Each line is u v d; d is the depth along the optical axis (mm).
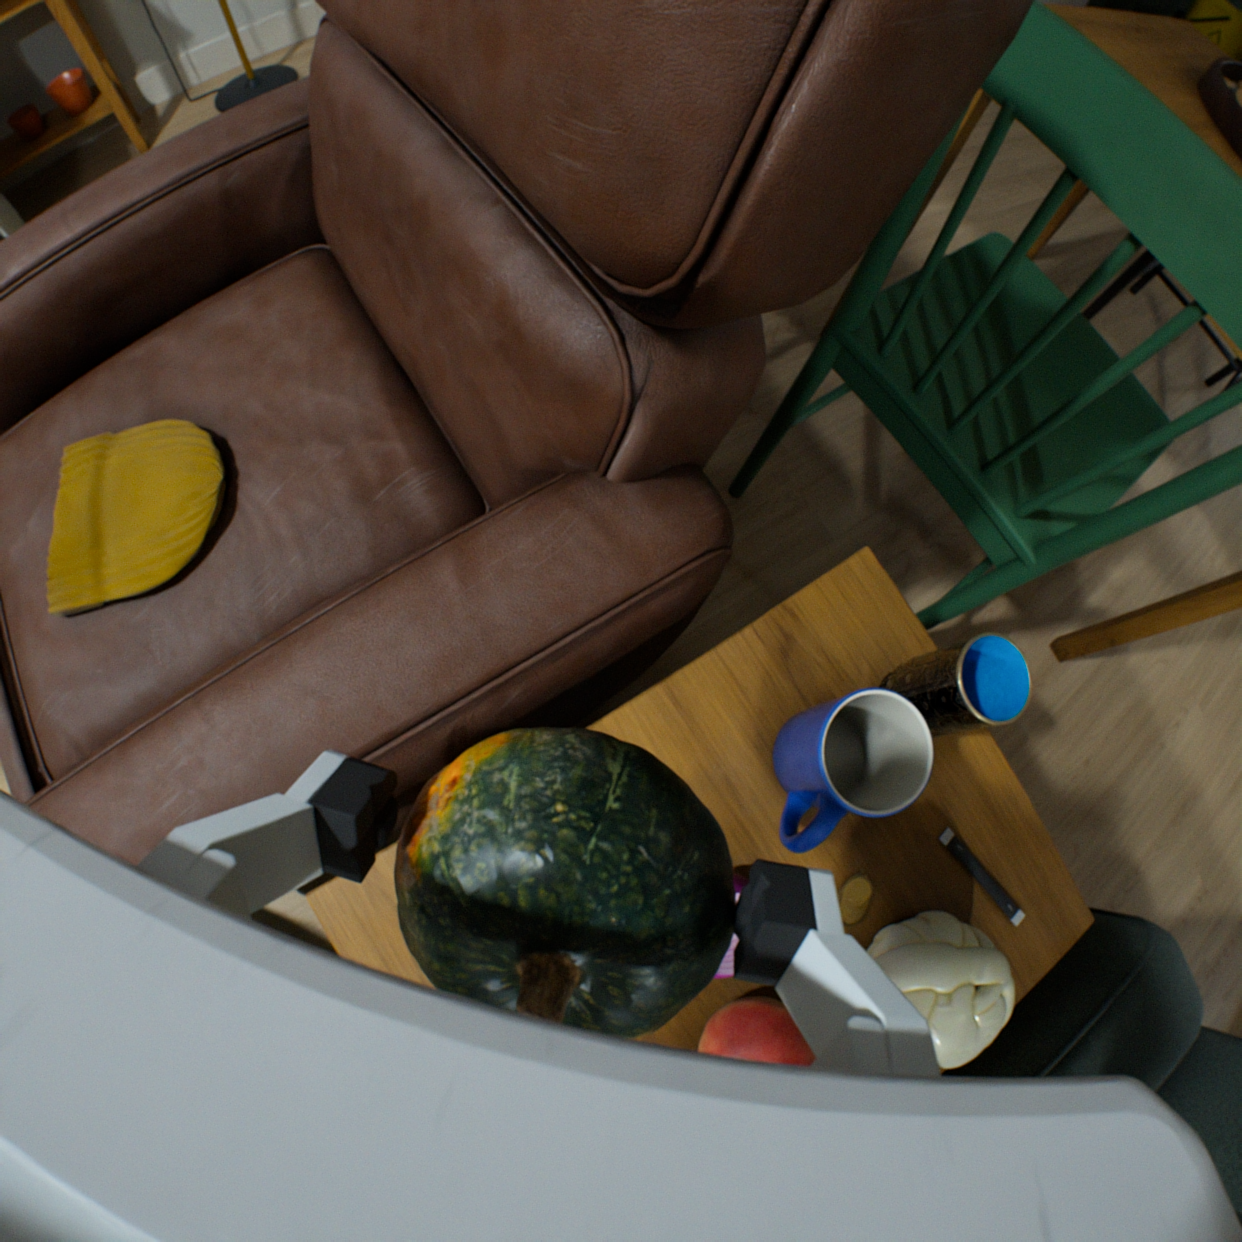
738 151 206
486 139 283
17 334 529
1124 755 1029
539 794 104
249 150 556
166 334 618
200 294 666
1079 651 1009
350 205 539
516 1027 62
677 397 369
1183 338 1383
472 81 258
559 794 103
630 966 99
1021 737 1027
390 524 573
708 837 112
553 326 366
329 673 394
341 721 388
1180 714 1061
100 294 571
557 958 99
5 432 617
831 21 149
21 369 567
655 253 263
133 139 1258
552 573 422
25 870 60
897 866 422
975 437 651
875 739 416
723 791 430
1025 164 1529
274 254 682
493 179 383
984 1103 56
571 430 418
